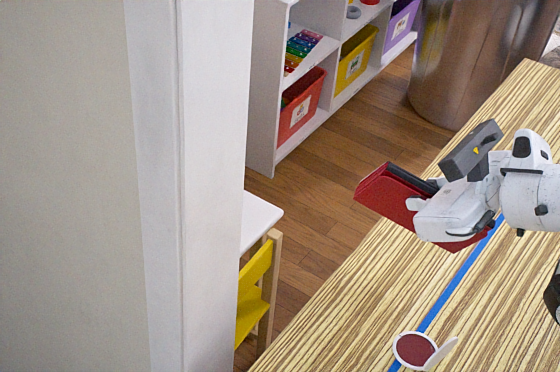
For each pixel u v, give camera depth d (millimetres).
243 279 1647
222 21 791
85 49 849
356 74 2989
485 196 1007
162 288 1029
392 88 3108
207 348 1171
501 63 2658
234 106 895
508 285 1265
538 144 981
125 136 898
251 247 1878
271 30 2261
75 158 993
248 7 823
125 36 796
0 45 945
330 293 1225
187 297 1024
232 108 893
